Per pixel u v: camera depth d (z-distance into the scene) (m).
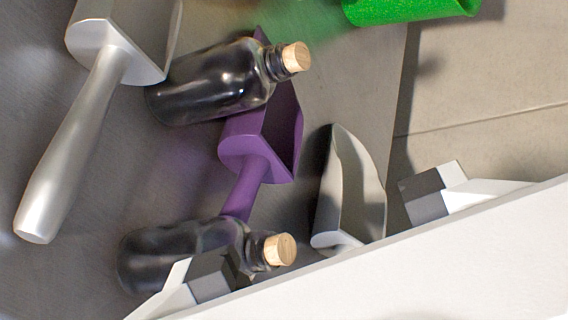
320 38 0.580
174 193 0.415
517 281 0.088
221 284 0.155
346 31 0.618
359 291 0.101
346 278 0.106
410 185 0.155
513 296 0.085
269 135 0.483
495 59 0.718
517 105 0.672
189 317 0.115
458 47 0.758
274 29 0.528
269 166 0.445
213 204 0.441
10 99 0.337
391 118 0.661
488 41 0.737
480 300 0.087
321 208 0.508
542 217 0.100
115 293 0.368
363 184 0.564
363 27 0.634
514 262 0.092
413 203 0.148
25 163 0.338
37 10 0.358
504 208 0.107
